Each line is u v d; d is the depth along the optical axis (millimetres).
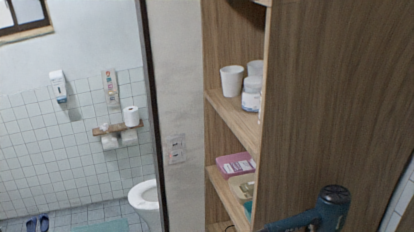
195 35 1132
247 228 1103
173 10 1080
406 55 713
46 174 3054
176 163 1431
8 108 2668
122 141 2912
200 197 1549
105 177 3117
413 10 669
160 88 1236
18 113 2699
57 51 2448
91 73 2562
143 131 2871
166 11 1081
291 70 709
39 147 2890
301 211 954
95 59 2502
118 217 3075
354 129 805
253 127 961
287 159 846
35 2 2318
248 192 1197
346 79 728
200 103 1281
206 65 1155
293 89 736
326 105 763
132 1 2282
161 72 1201
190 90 1248
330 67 710
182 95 1257
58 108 2699
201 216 1618
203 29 1083
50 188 3146
